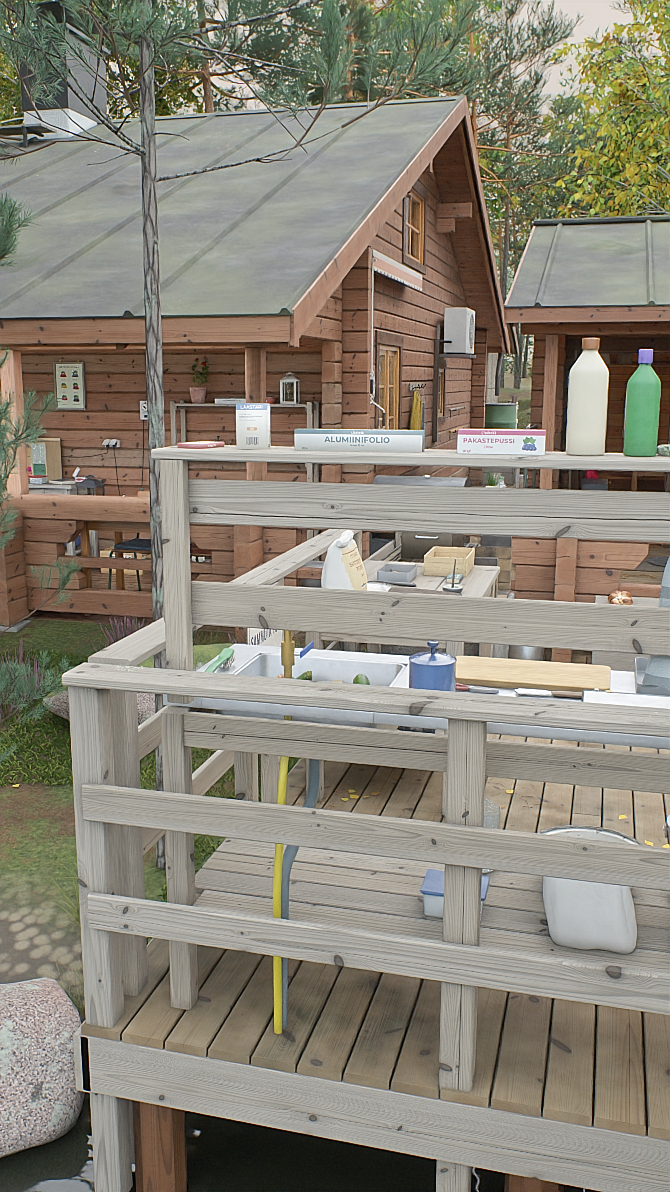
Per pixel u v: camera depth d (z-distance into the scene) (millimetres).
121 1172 2851
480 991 2914
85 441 9240
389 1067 2592
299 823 2452
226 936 2568
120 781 2761
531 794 4293
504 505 2370
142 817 2563
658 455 2356
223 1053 2656
